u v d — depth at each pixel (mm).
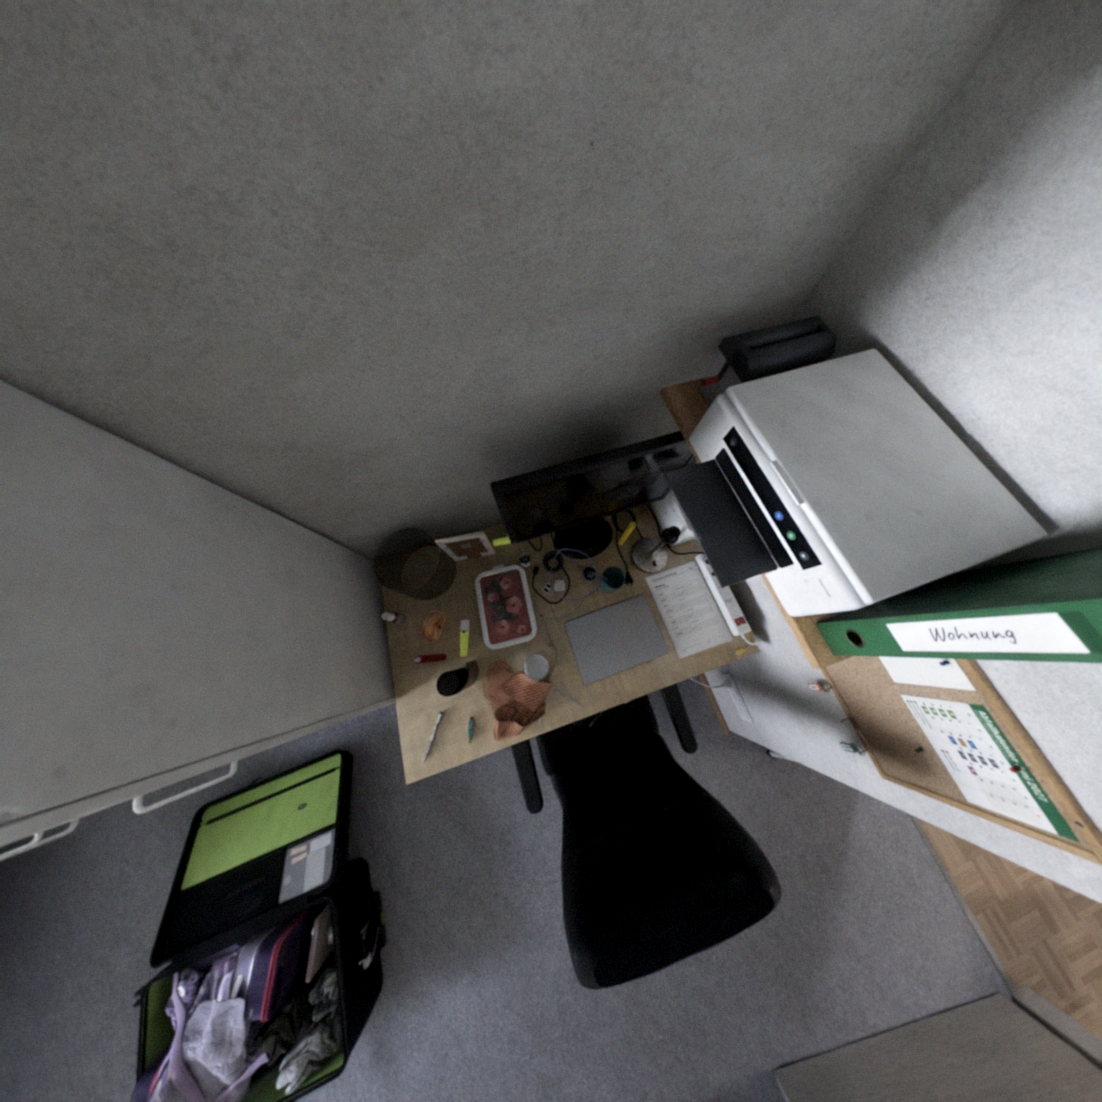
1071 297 397
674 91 351
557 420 806
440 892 1413
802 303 701
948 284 491
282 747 1602
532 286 492
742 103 377
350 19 259
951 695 629
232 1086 1029
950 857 1471
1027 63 382
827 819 1517
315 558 869
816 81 380
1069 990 1321
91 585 411
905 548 440
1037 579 372
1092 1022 1289
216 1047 1034
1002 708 559
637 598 1134
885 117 435
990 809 620
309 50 265
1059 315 409
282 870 1290
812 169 465
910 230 514
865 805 1538
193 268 359
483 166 358
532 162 367
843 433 509
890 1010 1296
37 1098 1197
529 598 1107
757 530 556
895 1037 1249
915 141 474
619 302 562
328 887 1259
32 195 286
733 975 1328
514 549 1214
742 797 1545
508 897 1409
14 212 291
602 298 545
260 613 647
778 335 601
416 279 436
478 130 333
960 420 520
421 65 288
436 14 268
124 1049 1242
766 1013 1290
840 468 486
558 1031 1268
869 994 1312
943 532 449
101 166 284
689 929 556
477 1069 1231
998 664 559
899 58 384
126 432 500
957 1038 1212
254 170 311
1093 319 388
